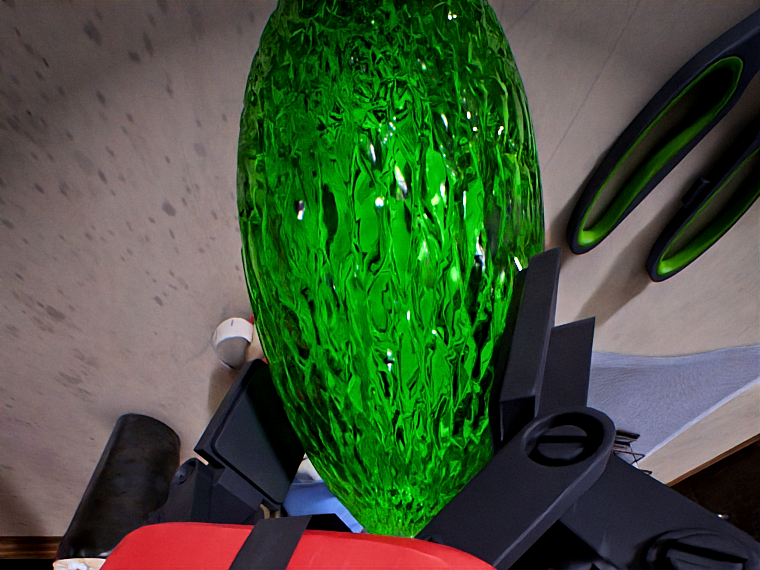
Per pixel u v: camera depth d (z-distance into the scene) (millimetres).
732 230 197
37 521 508
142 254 191
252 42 128
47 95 137
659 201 182
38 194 165
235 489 93
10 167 156
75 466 381
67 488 424
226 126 148
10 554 567
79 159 155
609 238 198
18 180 160
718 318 251
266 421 98
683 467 467
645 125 148
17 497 438
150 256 193
